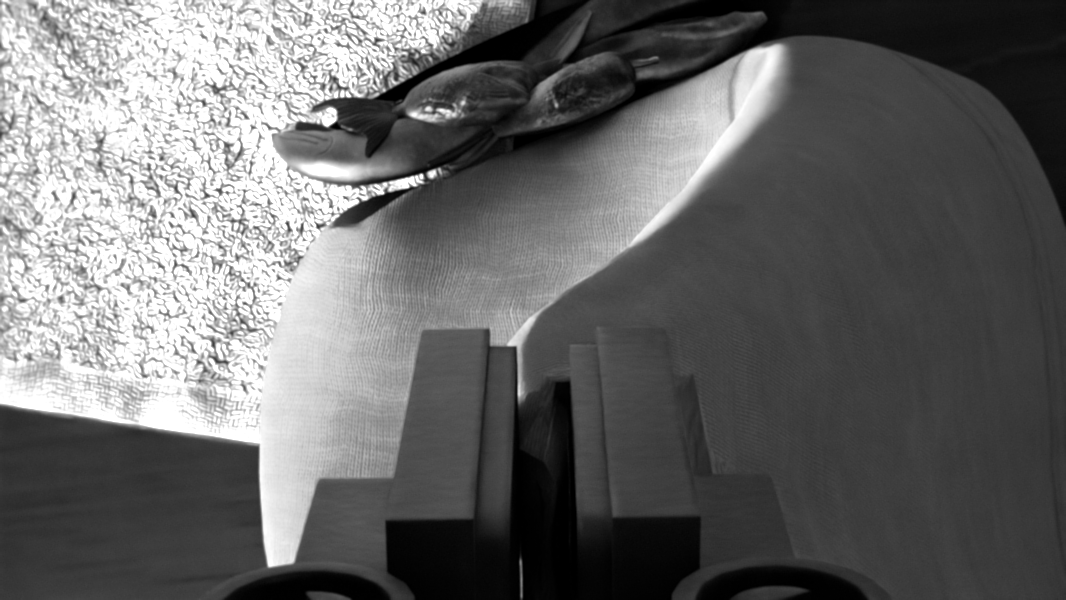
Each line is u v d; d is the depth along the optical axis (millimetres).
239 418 362
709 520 137
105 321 369
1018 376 260
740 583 117
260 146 372
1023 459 254
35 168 377
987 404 243
